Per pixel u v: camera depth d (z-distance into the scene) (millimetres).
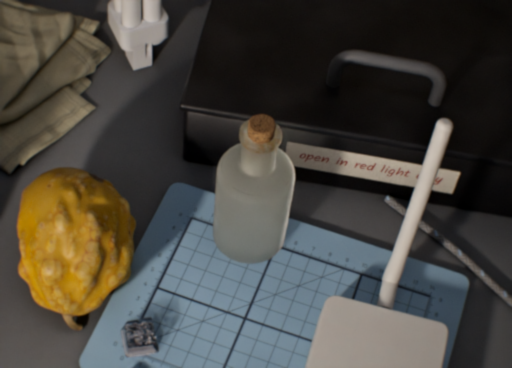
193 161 549
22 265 455
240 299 492
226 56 536
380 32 559
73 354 467
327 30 557
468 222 539
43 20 596
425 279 507
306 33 553
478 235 533
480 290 509
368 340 461
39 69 573
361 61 507
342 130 507
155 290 491
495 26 573
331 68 516
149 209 528
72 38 602
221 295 492
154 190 536
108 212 458
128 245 464
